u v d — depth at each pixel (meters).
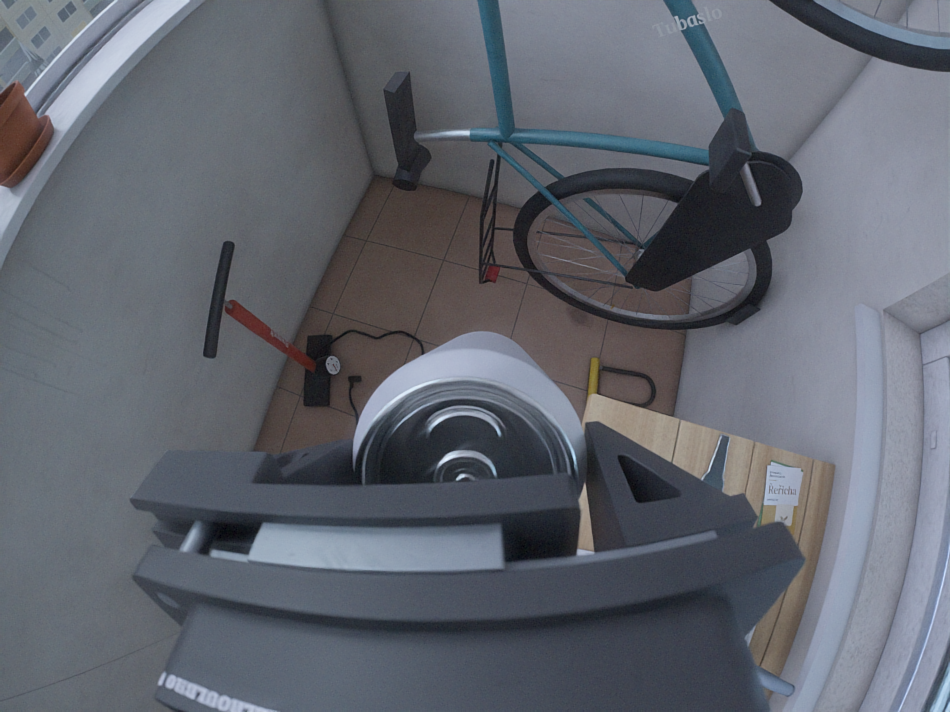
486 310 1.367
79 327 0.492
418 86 1.038
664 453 0.508
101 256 0.505
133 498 0.061
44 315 0.409
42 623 0.372
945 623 0.216
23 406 0.386
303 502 0.061
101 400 0.573
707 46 0.386
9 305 0.335
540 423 0.100
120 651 0.599
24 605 0.338
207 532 0.061
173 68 0.488
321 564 0.053
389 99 0.651
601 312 1.258
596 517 0.103
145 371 0.688
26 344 0.381
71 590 0.475
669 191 0.674
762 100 0.698
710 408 1.029
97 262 0.499
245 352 1.062
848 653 0.309
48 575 0.418
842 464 0.480
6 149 0.225
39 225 0.357
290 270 1.178
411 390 0.094
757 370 0.839
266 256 1.031
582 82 0.876
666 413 1.272
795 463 0.499
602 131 1.011
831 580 0.371
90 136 0.391
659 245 0.762
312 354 1.302
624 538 0.076
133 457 0.683
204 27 0.500
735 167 0.391
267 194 0.938
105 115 0.401
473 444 0.100
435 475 0.099
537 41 0.797
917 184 0.367
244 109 0.724
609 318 1.264
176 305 0.741
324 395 1.265
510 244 1.438
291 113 0.891
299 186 1.067
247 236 0.919
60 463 0.475
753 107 0.729
